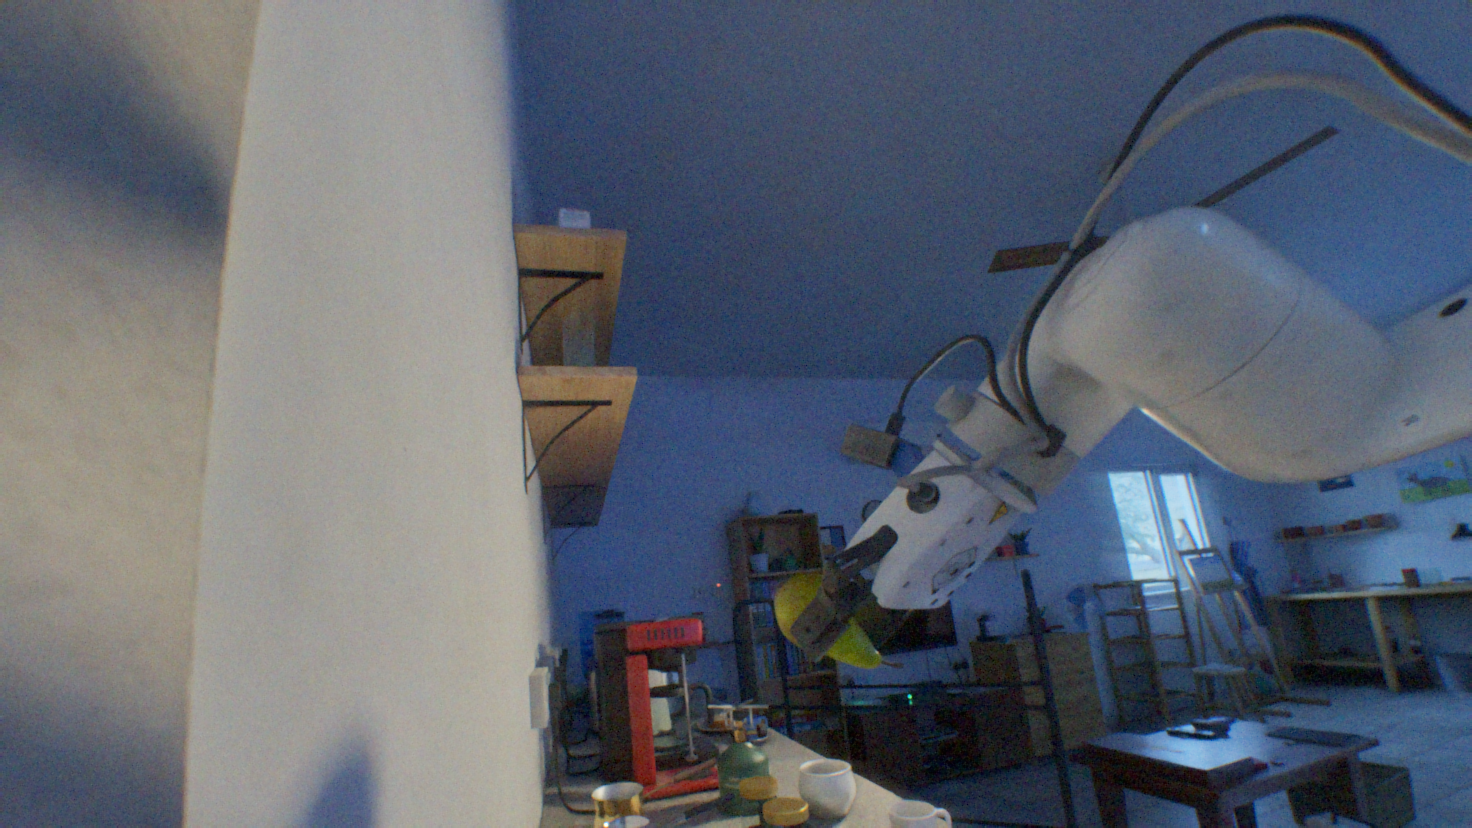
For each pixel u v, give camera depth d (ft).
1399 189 7.688
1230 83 0.593
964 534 1.043
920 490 0.996
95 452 0.238
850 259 8.633
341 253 0.635
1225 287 0.618
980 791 10.075
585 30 4.797
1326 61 5.504
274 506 0.464
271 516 0.458
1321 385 0.627
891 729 10.352
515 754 2.106
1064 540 14.024
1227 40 0.578
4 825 0.184
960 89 5.722
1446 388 0.570
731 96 5.607
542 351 4.769
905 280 9.365
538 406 3.551
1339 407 0.630
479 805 1.309
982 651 12.302
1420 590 11.896
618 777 3.646
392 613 0.763
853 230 7.934
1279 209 8.077
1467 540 11.712
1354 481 14.322
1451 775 7.737
